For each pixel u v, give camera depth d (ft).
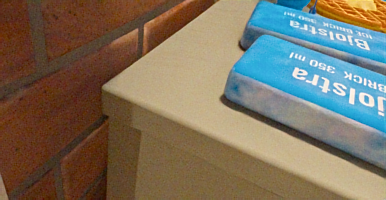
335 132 0.655
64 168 0.836
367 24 1.408
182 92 0.763
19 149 0.631
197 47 0.992
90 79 0.773
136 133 0.811
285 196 0.656
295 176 0.617
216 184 0.780
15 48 0.522
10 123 0.580
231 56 0.983
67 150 0.826
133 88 0.738
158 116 0.695
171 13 1.099
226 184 0.764
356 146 0.647
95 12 0.692
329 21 1.107
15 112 0.581
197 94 0.768
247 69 0.702
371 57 0.916
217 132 0.662
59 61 0.655
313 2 1.558
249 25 0.983
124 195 0.998
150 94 0.731
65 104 0.716
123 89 0.728
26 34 0.532
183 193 0.859
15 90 0.574
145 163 0.863
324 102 0.647
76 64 0.701
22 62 0.547
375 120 0.620
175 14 1.138
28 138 0.643
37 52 0.588
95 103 0.843
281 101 0.680
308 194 0.626
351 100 0.663
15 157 0.629
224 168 0.691
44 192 0.792
